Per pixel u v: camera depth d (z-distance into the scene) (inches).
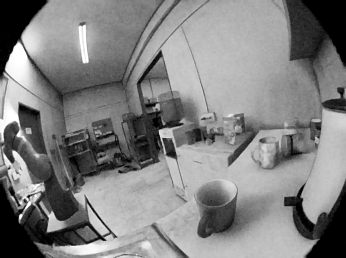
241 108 32.11
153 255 4.53
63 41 29.55
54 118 70.29
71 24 21.76
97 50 62.59
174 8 35.79
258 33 17.30
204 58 37.16
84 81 99.64
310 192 2.34
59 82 68.61
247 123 31.63
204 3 23.47
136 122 138.04
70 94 103.36
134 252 4.71
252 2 10.95
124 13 37.34
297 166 7.70
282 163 10.16
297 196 3.98
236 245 3.92
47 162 13.19
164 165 104.16
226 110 37.17
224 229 5.59
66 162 80.04
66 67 57.14
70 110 105.01
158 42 56.90
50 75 48.57
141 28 58.27
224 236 5.18
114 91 142.60
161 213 43.86
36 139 36.11
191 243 5.38
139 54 80.67
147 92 172.49
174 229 7.20
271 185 8.02
